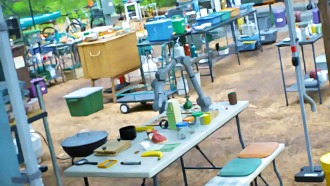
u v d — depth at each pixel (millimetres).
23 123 2328
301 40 7224
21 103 2325
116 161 3951
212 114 4561
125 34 9704
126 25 10364
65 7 27919
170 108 4416
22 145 2348
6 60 2278
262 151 4513
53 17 23114
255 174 4214
